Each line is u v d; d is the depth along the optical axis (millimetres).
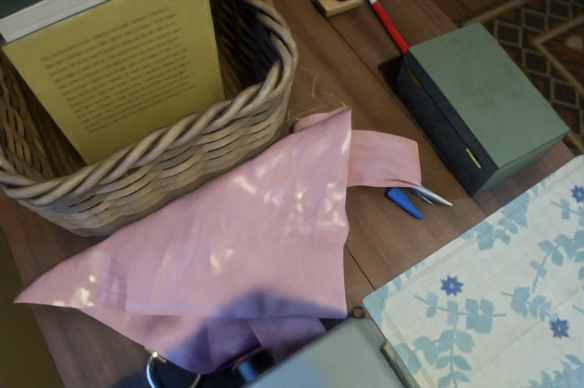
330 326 410
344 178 434
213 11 509
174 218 408
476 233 449
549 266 438
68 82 306
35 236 431
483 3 1628
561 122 428
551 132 422
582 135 1409
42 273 401
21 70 276
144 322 401
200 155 386
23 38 258
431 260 437
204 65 365
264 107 371
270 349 313
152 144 334
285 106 436
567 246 447
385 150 456
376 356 225
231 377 390
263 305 392
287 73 362
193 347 384
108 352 393
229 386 387
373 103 507
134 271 394
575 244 448
